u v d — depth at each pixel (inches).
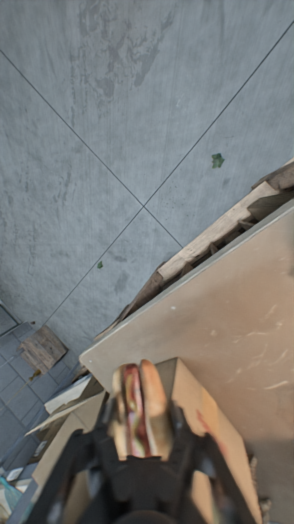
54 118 47.63
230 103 33.16
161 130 38.78
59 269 67.78
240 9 29.85
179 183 40.93
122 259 54.64
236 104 32.91
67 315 75.82
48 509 3.85
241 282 9.58
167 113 37.35
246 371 11.32
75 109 44.64
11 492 31.95
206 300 10.74
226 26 30.78
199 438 5.66
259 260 8.88
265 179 28.91
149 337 13.66
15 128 53.50
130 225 49.57
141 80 37.31
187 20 32.28
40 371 76.24
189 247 36.48
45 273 71.93
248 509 4.00
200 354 12.29
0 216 70.39
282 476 12.93
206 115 34.99
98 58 39.16
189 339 12.23
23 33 43.74
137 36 35.48
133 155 42.84
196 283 10.62
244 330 10.45
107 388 18.35
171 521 3.00
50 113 47.60
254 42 30.14
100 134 44.26
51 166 53.18
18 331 85.64
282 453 12.32
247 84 31.66
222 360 11.75
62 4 38.91
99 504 3.91
